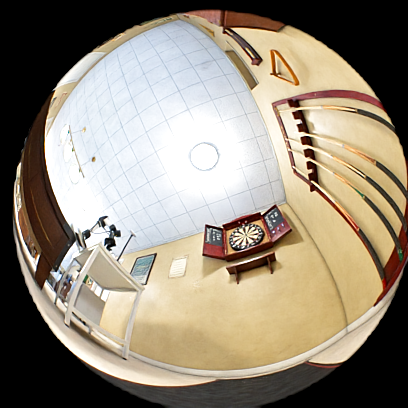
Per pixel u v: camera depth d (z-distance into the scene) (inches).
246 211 89.66
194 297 57.16
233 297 50.90
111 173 77.53
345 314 19.33
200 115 63.29
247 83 50.23
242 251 64.42
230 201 86.65
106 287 49.52
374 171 10.32
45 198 19.21
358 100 4.91
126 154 72.25
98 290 84.58
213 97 58.00
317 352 13.87
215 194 84.70
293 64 14.08
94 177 78.07
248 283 53.79
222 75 50.46
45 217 18.67
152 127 65.54
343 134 16.05
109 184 81.32
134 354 30.44
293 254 54.92
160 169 77.63
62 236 26.02
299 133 33.24
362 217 17.70
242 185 81.72
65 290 58.23
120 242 106.43
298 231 63.44
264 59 22.03
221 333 38.52
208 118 64.12
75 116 49.05
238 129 66.67
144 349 34.66
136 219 94.22
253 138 68.60
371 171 11.33
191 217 92.39
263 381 8.29
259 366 20.88
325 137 23.54
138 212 91.44
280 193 83.21
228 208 88.91
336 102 11.98
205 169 77.78
